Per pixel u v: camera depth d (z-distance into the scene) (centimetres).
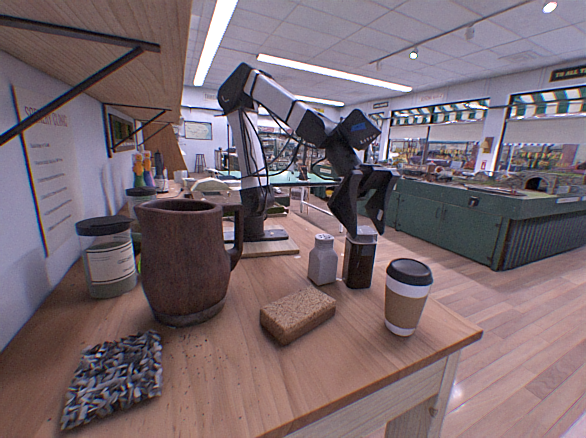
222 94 61.9
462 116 857.0
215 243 37.5
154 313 37.3
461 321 42.1
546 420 115.1
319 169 589.9
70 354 31.3
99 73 28.8
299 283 51.3
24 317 36.5
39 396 25.9
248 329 37.6
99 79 29.0
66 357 30.8
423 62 561.1
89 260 40.5
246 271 55.0
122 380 26.3
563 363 148.9
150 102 77.0
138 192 68.7
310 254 52.4
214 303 38.7
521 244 269.9
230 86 60.2
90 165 69.1
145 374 27.4
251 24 430.1
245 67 57.0
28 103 40.5
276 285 50.1
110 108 94.5
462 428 110.3
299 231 83.4
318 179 349.9
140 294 44.5
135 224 70.9
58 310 39.1
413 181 354.8
